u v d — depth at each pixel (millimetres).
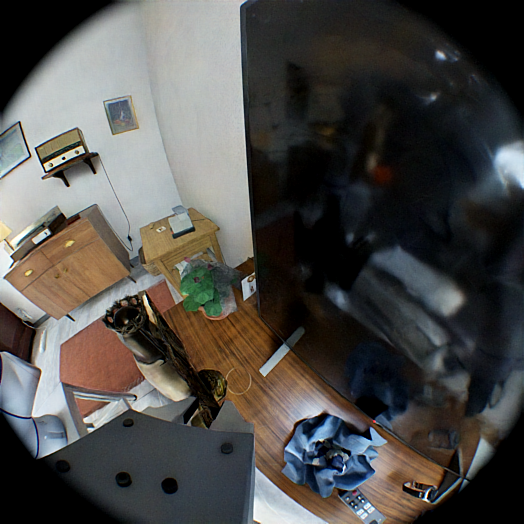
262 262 215
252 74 71
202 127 497
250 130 106
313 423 250
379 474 123
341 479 135
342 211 89
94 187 808
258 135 103
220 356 382
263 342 414
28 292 416
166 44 288
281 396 307
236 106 327
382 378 129
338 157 72
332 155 74
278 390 318
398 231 67
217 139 473
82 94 341
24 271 373
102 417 353
